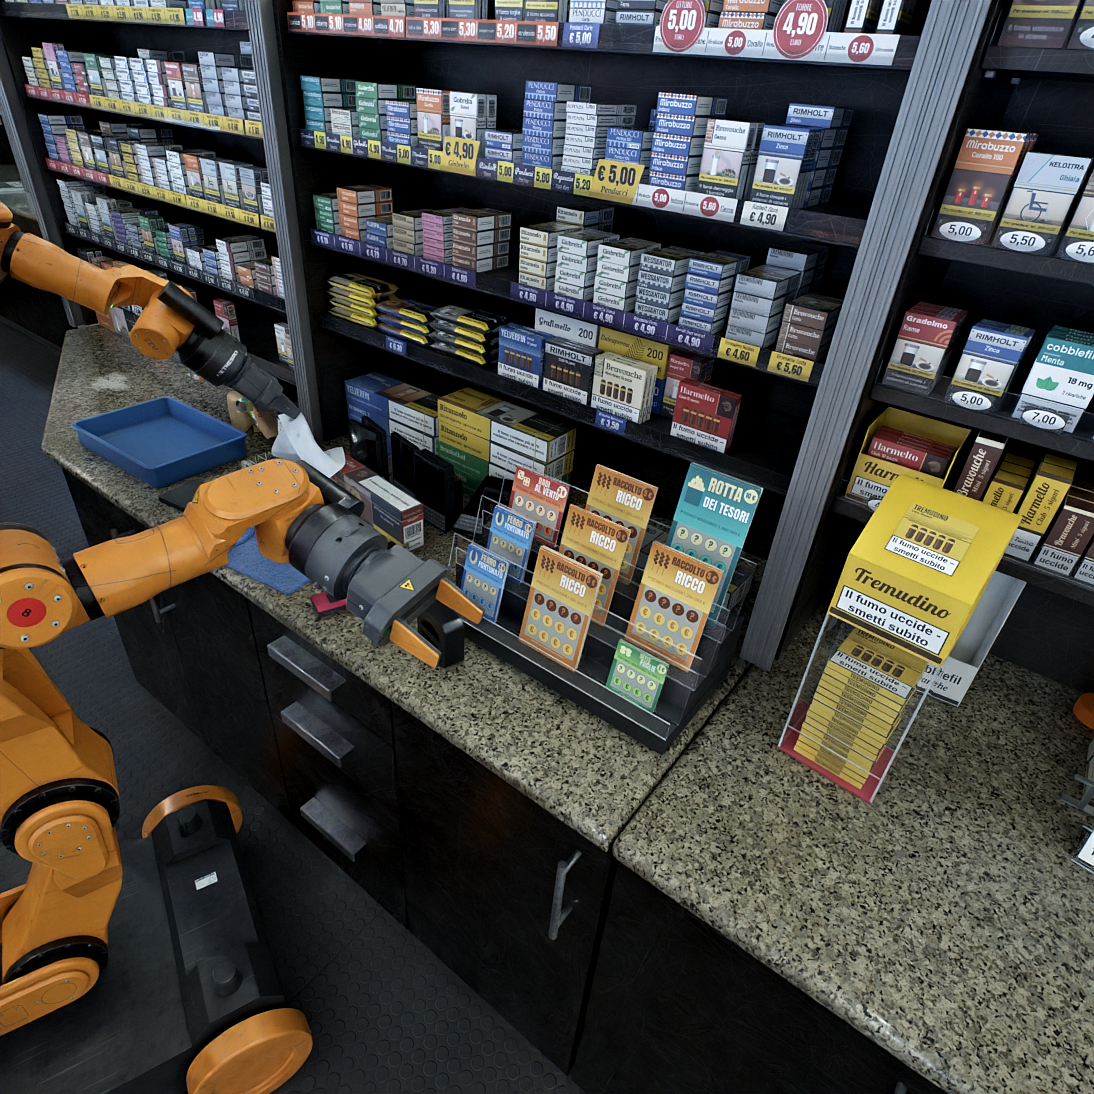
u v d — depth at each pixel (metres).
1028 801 0.910
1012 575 0.855
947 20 0.650
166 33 1.772
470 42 1.005
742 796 0.887
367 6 1.102
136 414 1.607
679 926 0.848
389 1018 1.386
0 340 4.261
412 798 1.158
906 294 0.822
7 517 2.721
